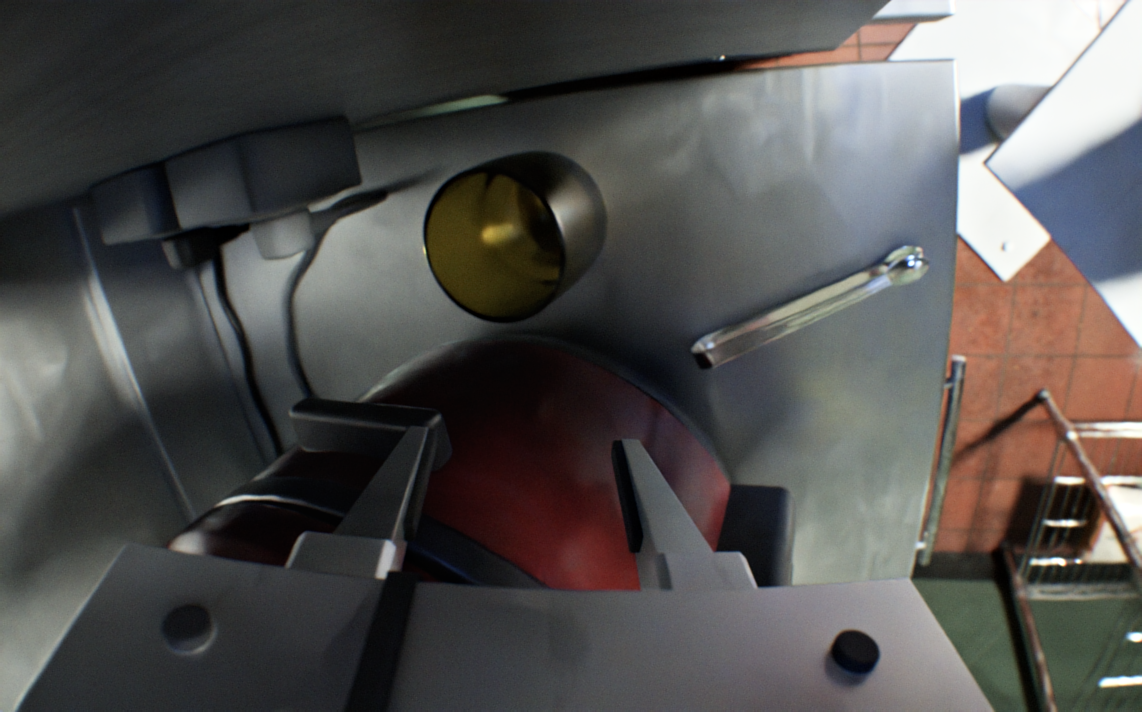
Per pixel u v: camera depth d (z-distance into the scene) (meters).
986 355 1.051
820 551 0.378
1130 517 0.833
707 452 0.321
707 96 0.298
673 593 0.073
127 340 0.439
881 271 0.295
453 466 0.235
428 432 0.128
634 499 0.114
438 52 0.115
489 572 0.194
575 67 0.233
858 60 0.949
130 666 0.051
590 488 0.248
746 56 0.288
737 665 0.062
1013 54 0.830
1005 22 0.815
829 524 0.367
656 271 0.346
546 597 0.070
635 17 0.106
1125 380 0.947
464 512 0.214
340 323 0.456
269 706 0.051
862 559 0.368
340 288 0.442
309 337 0.477
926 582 1.168
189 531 0.211
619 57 0.208
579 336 0.382
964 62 0.870
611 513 0.243
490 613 0.067
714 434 0.373
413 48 0.102
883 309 0.305
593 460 0.262
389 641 0.059
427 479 0.117
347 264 0.430
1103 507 0.713
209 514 0.223
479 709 0.055
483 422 0.264
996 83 0.861
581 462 0.258
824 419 0.342
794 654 0.064
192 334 0.501
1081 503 1.068
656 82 0.305
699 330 0.350
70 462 0.401
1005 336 1.023
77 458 0.408
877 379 0.321
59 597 0.377
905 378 0.314
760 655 0.064
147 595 0.060
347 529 0.092
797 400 0.344
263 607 0.062
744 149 0.301
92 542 0.413
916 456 0.328
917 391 0.314
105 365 0.436
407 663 0.059
